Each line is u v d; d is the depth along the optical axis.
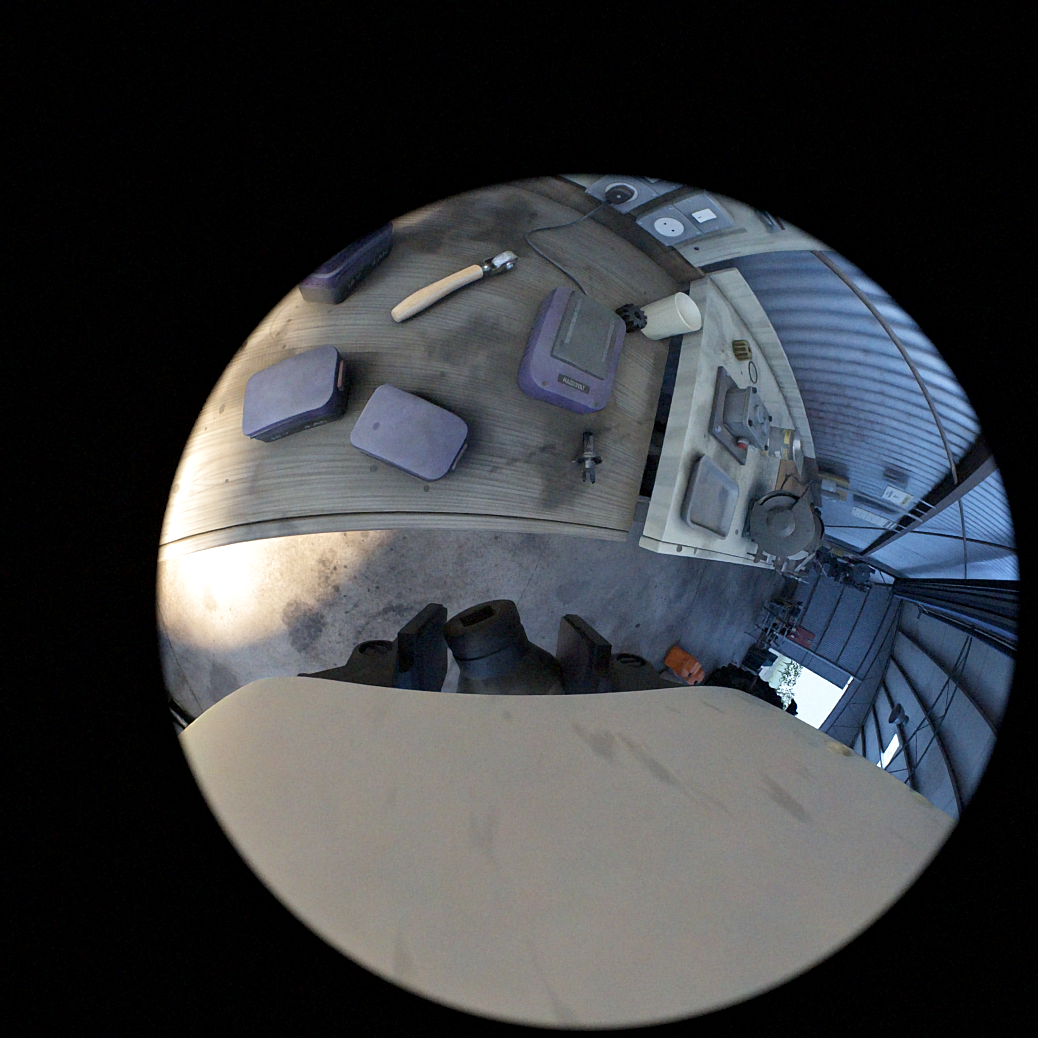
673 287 0.254
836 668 7.255
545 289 0.181
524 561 1.384
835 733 6.841
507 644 0.081
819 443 0.866
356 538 0.795
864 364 0.225
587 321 0.203
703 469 0.426
